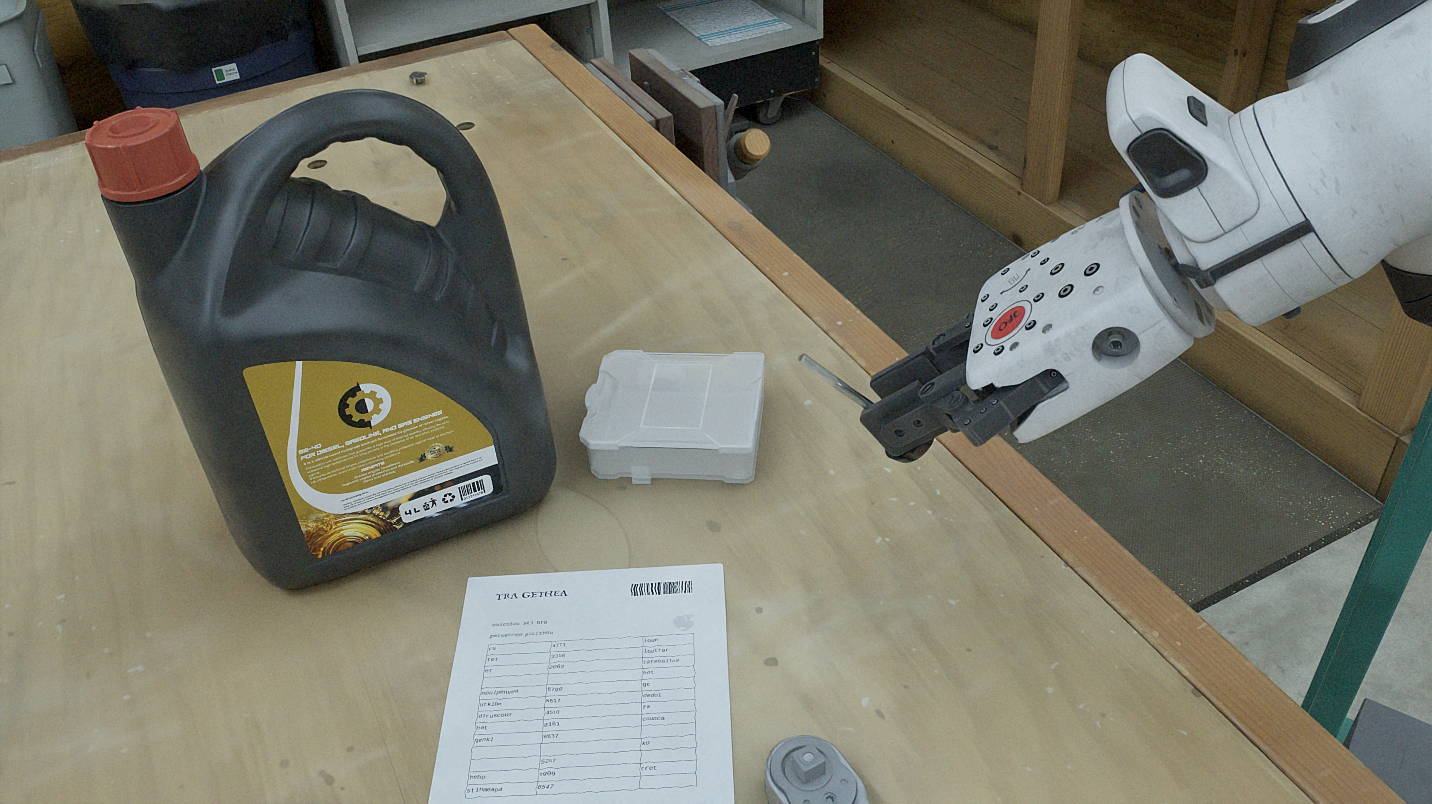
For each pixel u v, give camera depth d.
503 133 1.150
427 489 0.663
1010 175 2.711
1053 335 0.524
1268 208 0.469
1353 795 0.534
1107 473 2.086
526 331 0.691
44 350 0.889
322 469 0.623
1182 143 0.469
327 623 0.654
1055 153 2.519
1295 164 0.462
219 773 0.577
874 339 0.841
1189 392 2.255
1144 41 3.016
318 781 0.571
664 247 0.959
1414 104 0.434
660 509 0.714
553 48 1.320
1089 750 0.563
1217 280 0.489
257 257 0.569
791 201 2.933
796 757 0.531
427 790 0.565
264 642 0.645
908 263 2.675
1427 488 0.803
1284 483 2.041
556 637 0.637
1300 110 0.469
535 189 1.051
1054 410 0.542
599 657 0.624
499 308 0.672
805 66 3.168
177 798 0.567
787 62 3.134
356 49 2.598
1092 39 3.187
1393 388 1.908
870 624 0.634
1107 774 0.552
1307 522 1.962
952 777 0.556
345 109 0.576
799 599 0.651
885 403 0.607
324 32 2.841
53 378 0.858
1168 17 2.915
